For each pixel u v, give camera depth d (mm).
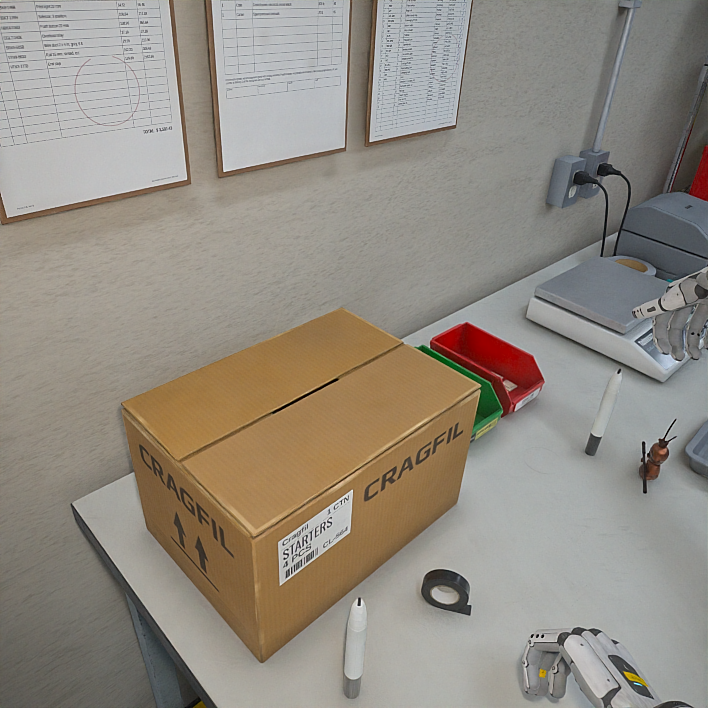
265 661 683
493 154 1276
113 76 651
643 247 1558
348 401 729
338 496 635
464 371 1051
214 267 905
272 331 1050
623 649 517
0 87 583
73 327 790
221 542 623
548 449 1003
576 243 1765
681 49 1687
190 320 917
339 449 658
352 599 754
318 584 691
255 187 892
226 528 597
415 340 1263
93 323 807
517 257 1551
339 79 862
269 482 613
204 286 907
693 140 2065
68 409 838
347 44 845
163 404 707
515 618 743
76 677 1090
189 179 770
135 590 749
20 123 609
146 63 669
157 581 761
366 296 1189
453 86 1036
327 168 973
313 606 706
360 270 1142
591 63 1388
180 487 654
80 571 985
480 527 859
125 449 939
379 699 654
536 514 884
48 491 874
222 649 692
